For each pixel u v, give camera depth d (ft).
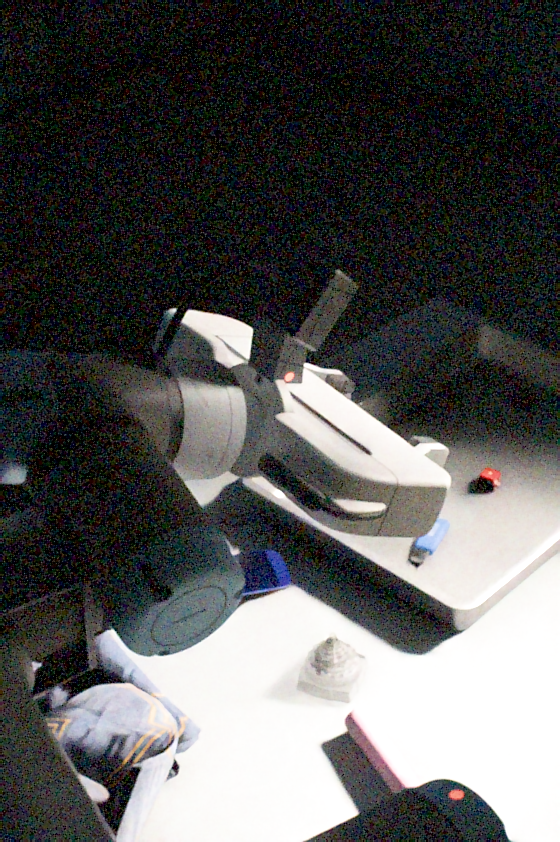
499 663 4.005
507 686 3.938
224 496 4.588
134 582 2.106
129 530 2.142
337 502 2.430
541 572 4.288
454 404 4.926
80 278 11.368
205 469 2.530
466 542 4.377
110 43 13.503
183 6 13.936
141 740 3.541
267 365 2.614
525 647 4.050
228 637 4.102
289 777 3.708
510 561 4.308
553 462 4.671
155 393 2.415
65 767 1.876
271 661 4.026
